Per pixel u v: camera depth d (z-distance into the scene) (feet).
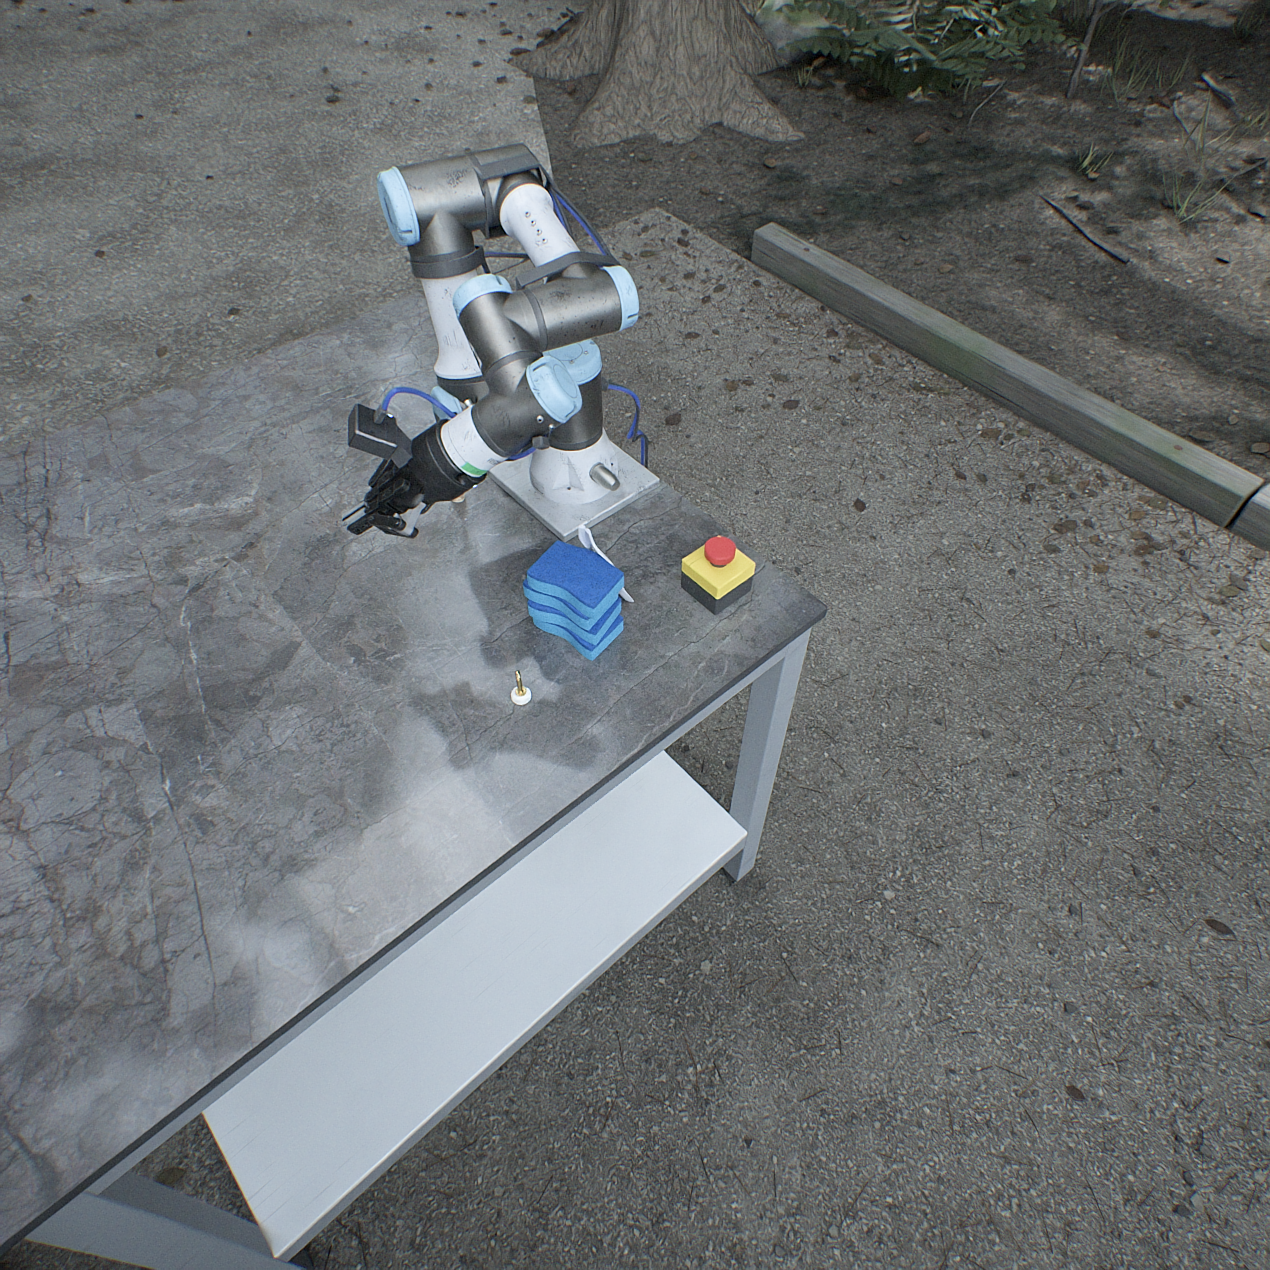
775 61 14.097
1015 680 7.020
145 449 4.447
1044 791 6.413
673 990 5.527
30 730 3.455
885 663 7.100
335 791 3.306
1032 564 7.789
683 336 9.834
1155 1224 4.885
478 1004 4.717
